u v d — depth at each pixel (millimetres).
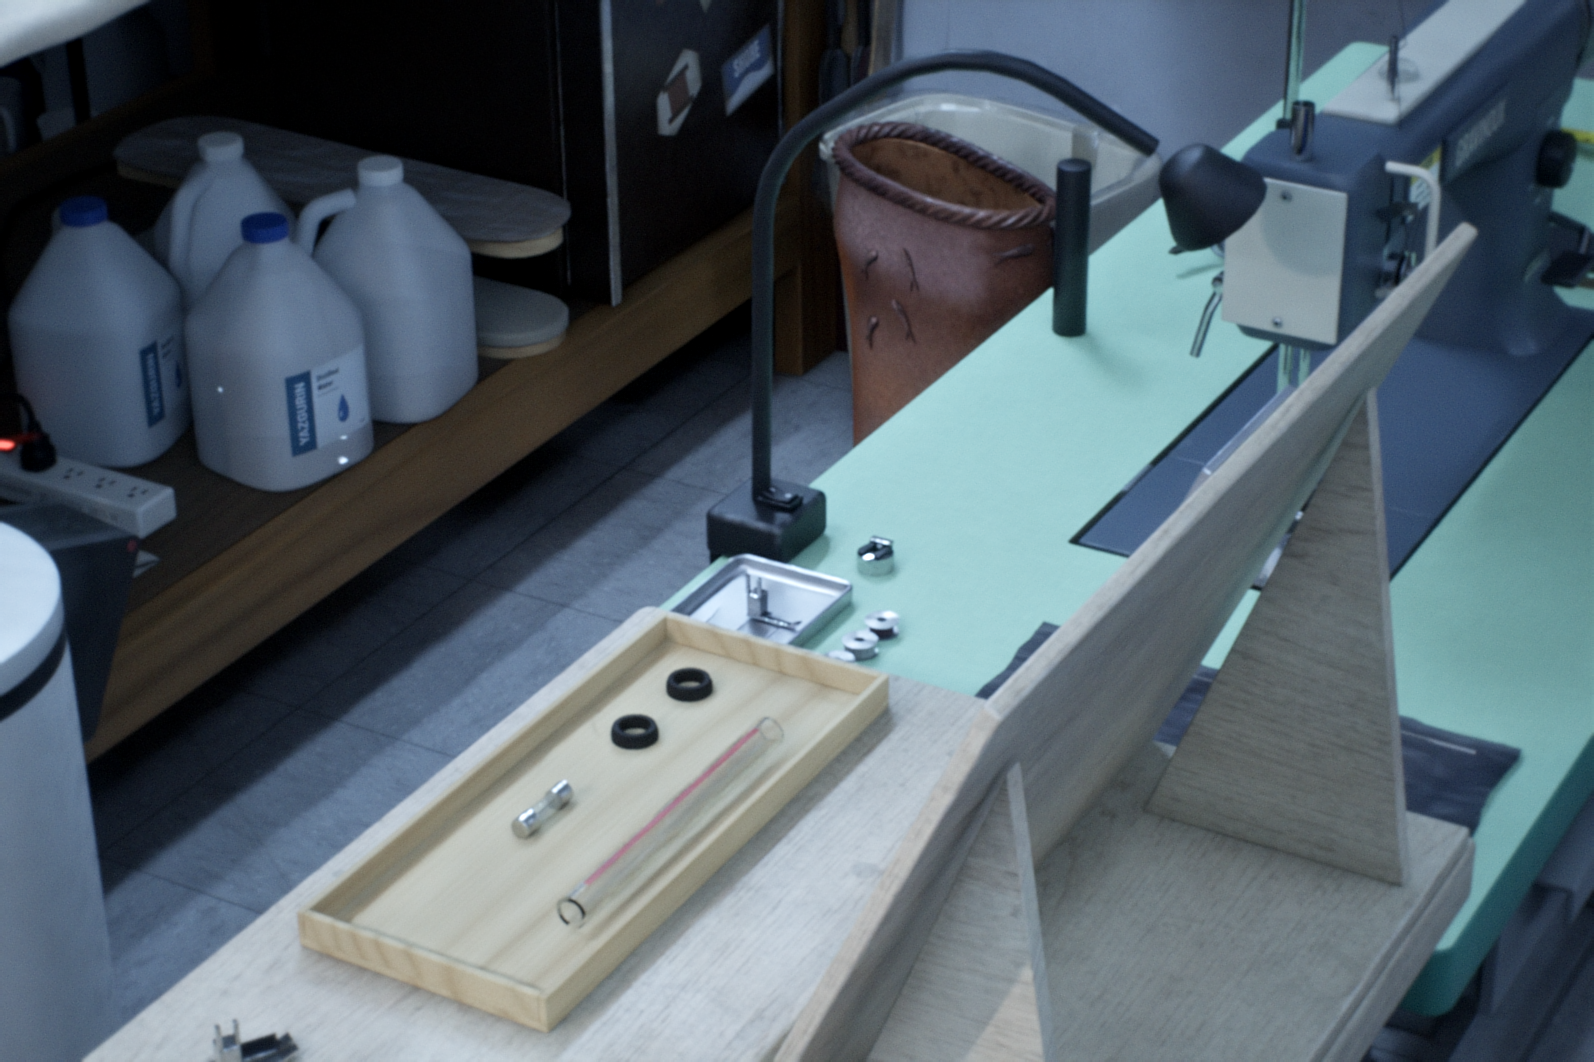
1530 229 2122
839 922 1395
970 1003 1103
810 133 1773
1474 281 2129
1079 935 1367
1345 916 1378
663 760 1507
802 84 3723
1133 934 1368
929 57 1727
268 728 3184
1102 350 2152
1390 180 1857
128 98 4167
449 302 3225
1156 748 1500
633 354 3523
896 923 1077
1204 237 1737
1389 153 1873
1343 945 1359
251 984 1360
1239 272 1863
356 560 3141
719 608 1840
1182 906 1386
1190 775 1430
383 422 3250
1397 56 1908
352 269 3183
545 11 3332
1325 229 1823
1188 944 1361
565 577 3453
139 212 3754
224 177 3249
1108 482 1981
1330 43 3466
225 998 1351
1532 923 1734
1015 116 3646
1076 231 2134
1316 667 1371
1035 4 3631
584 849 1441
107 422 3134
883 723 1541
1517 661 1782
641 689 1564
